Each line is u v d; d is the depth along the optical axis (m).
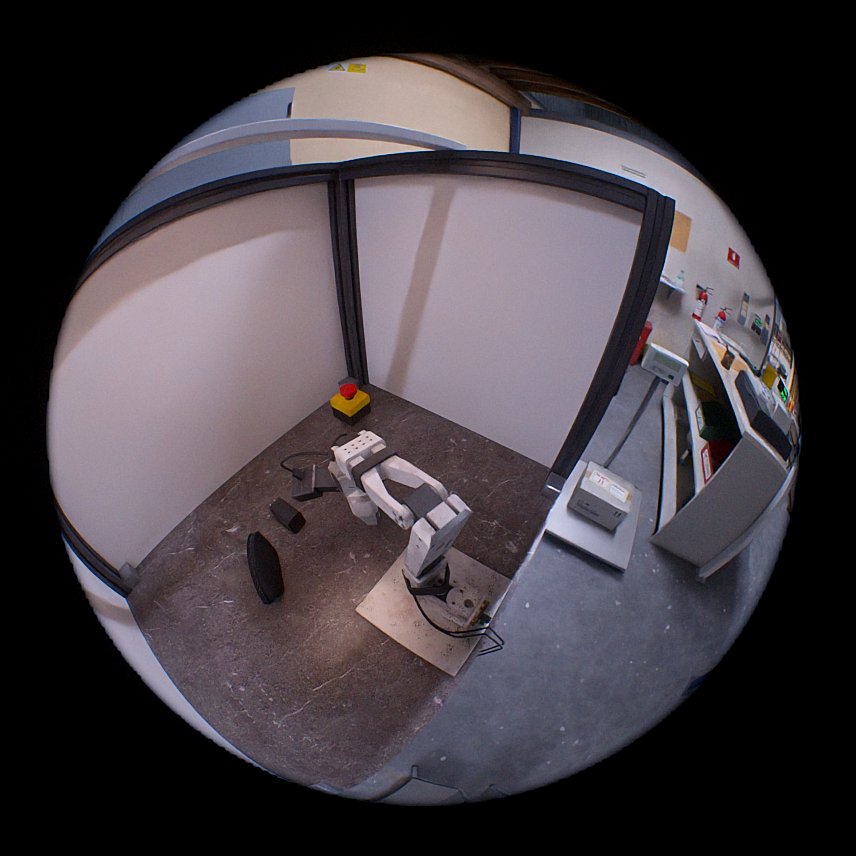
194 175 0.313
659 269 0.262
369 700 0.306
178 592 0.376
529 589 1.239
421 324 0.599
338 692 0.311
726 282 1.645
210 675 0.280
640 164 1.515
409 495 0.266
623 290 0.339
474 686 0.924
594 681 0.865
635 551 1.330
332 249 0.550
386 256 0.539
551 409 0.537
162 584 0.376
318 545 0.487
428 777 0.575
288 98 0.314
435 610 0.390
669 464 1.652
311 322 0.606
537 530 0.517
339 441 0.358
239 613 0.378
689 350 1.855
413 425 0.708
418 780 0.468
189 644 0.310
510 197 0.348
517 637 1.076
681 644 0.861
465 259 0.457
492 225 0.393
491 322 0.506
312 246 0.508
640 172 1.592
